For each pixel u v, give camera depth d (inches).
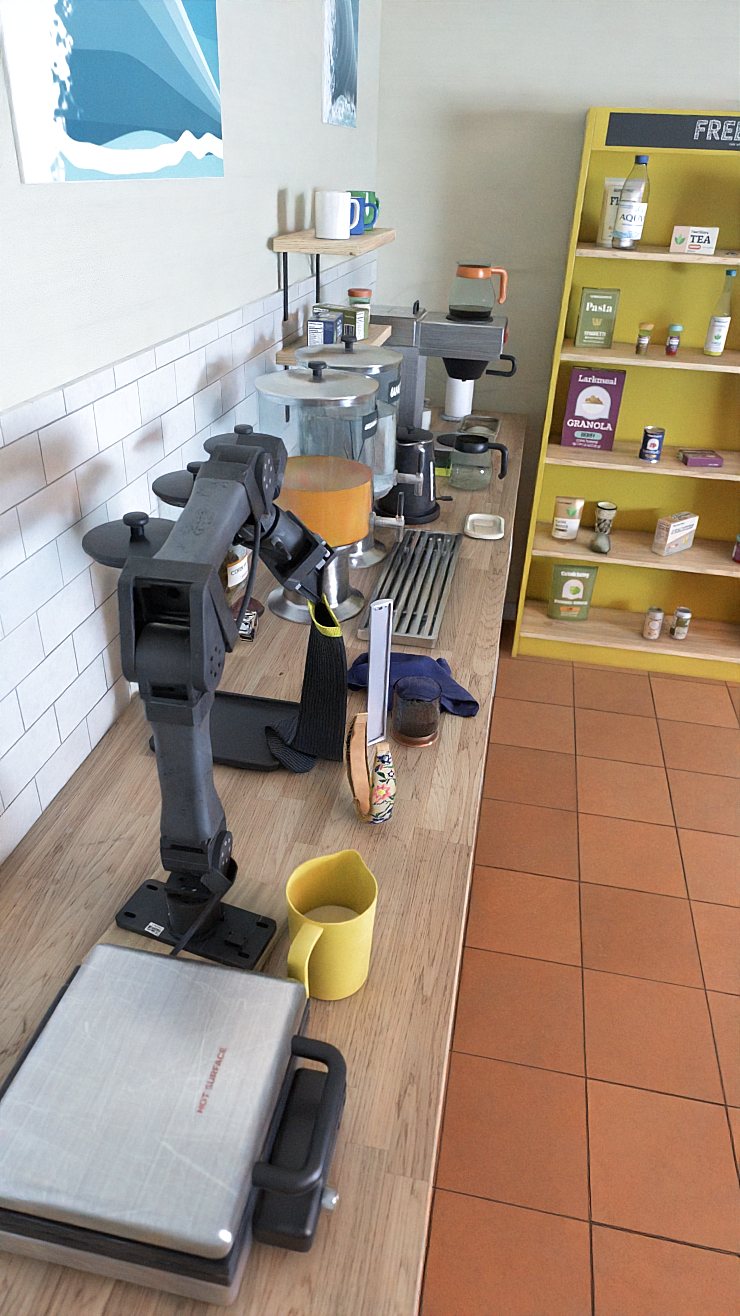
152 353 53.81
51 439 43.55
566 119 108.79
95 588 50.33
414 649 64.81
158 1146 27.18
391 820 47.91
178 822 36.24
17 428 40.50
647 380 121.78
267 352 77.05
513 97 108.70
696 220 110.80
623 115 96.68
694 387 121.04
